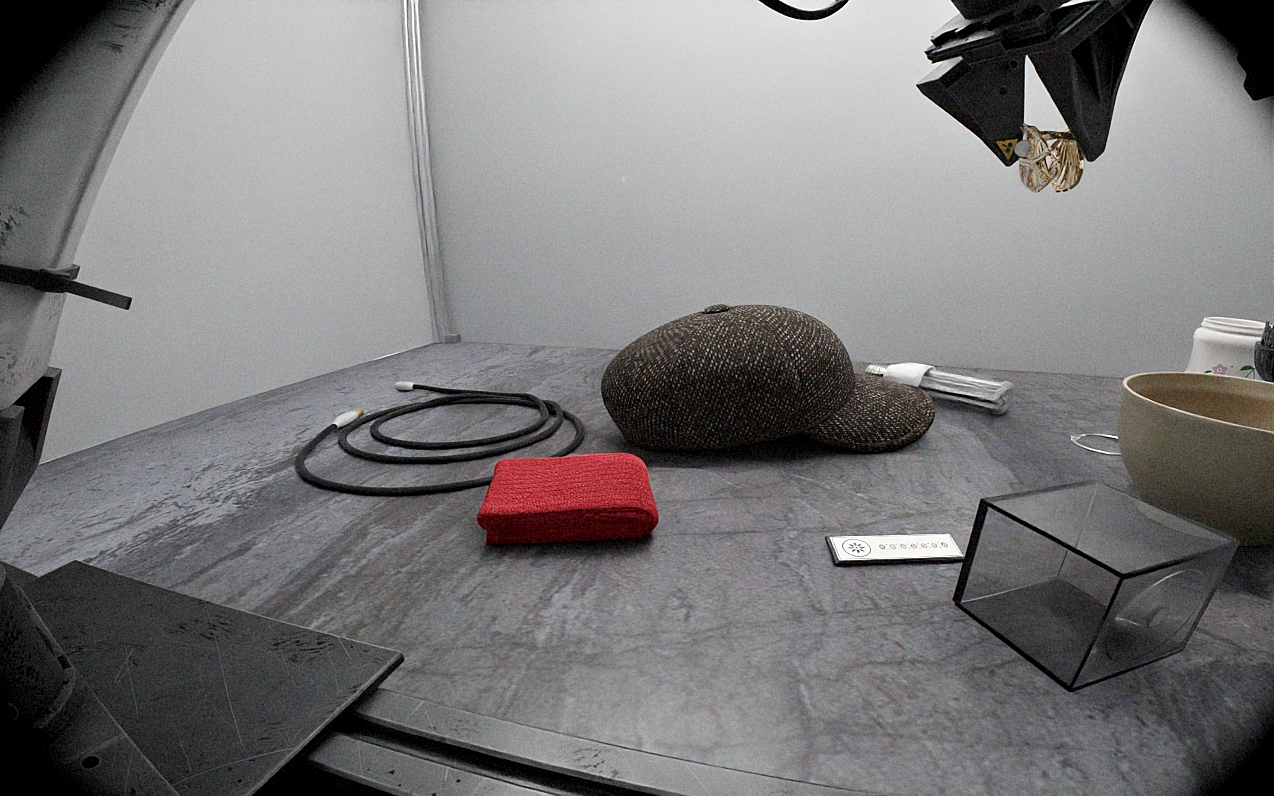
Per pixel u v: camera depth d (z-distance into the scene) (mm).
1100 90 281
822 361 503
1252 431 307
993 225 779
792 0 735
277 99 692
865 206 815
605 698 253
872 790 203
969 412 649
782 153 817
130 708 184
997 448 542
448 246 1009
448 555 369
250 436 583
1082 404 677
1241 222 686
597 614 312
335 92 775
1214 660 255
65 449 527
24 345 129
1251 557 342
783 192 837
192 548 370
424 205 970
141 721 178
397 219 937
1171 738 212
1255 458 311
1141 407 368
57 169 121
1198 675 246
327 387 767
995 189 761
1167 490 365
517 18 835
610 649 285
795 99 785
